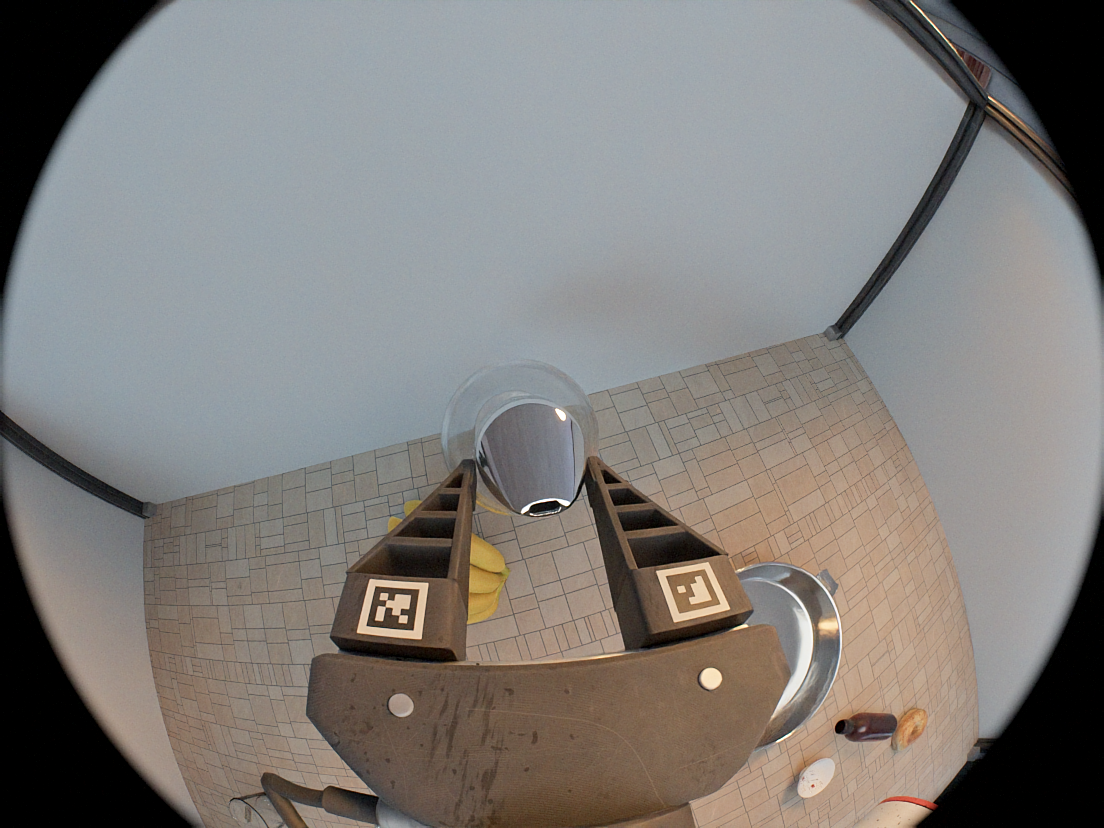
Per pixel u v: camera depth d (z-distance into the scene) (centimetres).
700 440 57.0
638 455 55.7
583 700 6.2
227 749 24.4
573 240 33.3
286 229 22.2
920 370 49.7
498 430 14.6
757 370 64.2
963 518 39.9
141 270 16.7
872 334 60.7
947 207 32.9
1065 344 15.3
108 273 14.4
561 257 34.8
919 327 47.9
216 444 39.6
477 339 41.5
